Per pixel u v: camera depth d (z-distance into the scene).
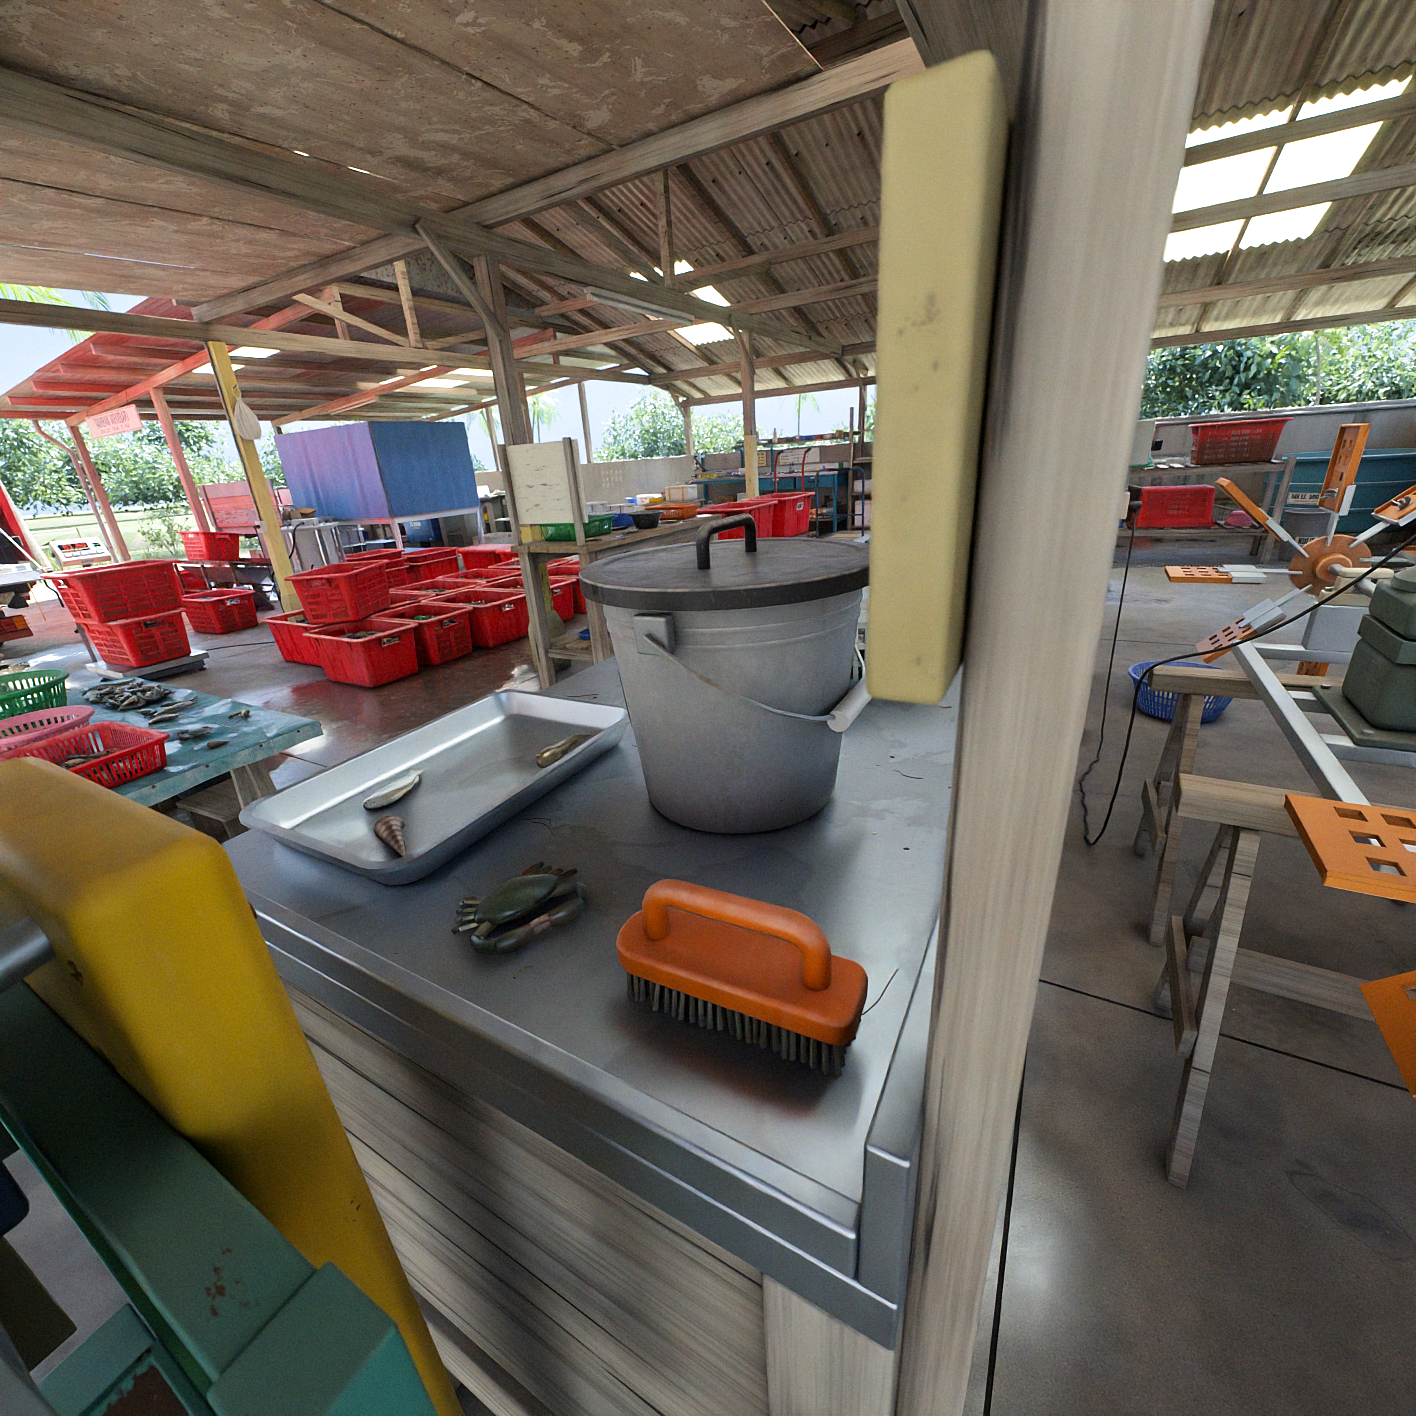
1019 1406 0.806
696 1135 0.279
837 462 8.857
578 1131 0.321
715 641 0.463
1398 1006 0.661
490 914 0.452
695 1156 0.274
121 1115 0.247
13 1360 0.190
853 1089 0.325
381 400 10.341
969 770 0.171
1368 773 2.137
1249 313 6.330
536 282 6.449
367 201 2.556
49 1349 0.386
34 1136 0.242
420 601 4.783
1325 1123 1.100
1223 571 1.652
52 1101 0.255
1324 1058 1.210
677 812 0.562
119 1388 0.193
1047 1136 1.112
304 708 3.548
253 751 1.801
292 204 2.366
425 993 0.367
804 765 0.530
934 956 0.294
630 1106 0.294
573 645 3.255
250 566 8.012
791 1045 0.340
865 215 5.188
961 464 0.130
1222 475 6.894
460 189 2.854
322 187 2.407
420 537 10.221
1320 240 5.153
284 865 0.556
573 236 5.708
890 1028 0.358
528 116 2.279
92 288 3.717
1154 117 0.111
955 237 0.115
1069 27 0.112
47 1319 0.383
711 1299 0.370
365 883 0.523
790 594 0.435
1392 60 3.549
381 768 0.696
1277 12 3.311
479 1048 0.345
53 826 0.242
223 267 3.588
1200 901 1.126
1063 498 0.138
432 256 5.913
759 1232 0.271
